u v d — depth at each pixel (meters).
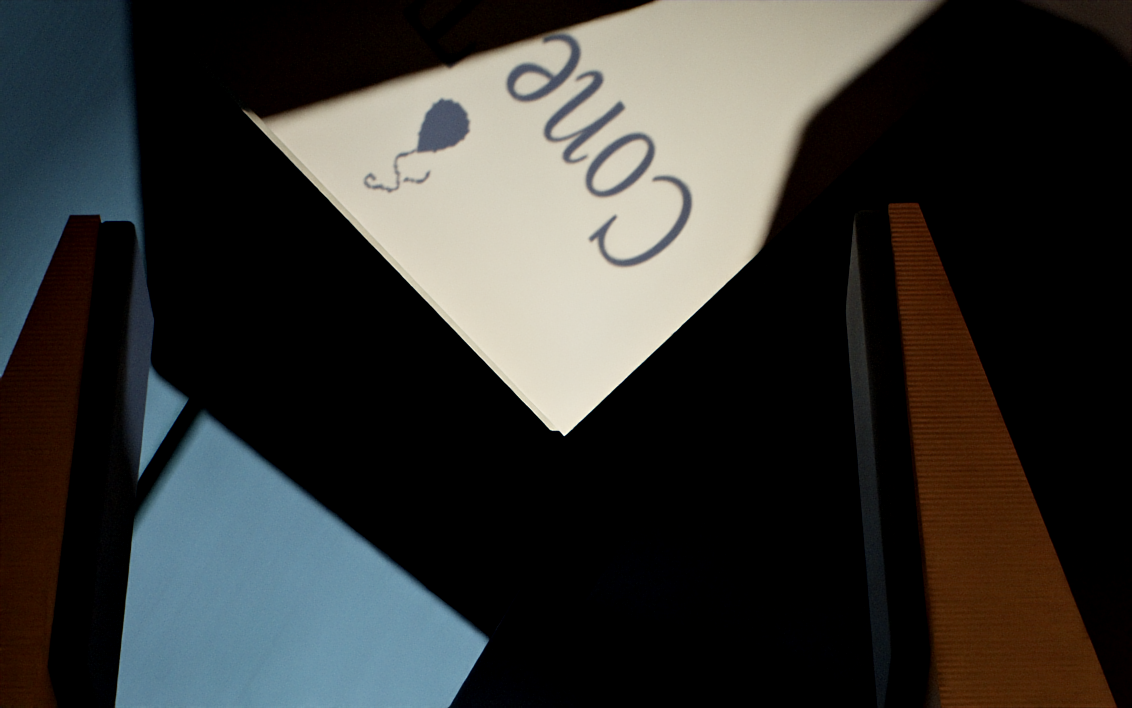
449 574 0.308
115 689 0.157
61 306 0.161
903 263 0.163
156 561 0.286
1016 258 0.243
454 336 0.301
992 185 0.231
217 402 0.286
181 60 0.274
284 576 0.295
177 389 0.282
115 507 0.158
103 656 0.153
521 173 0.187
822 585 0.241
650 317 0.204
